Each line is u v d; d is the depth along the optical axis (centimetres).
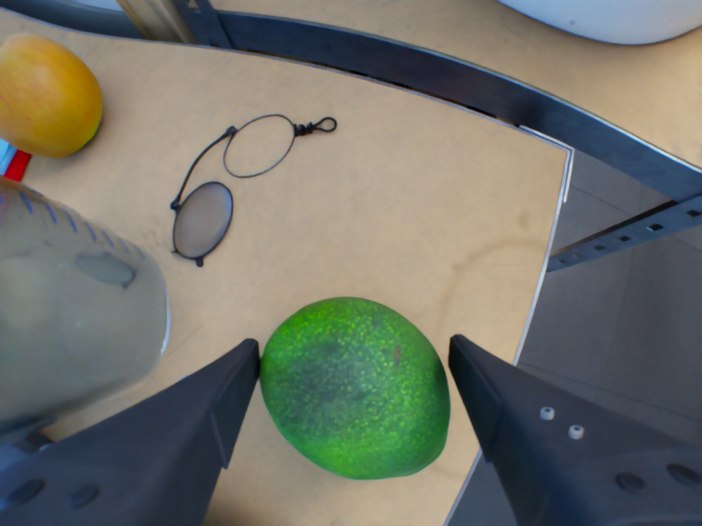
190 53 21.1
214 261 18.8
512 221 18.3
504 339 17.5
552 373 101.6
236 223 19.1
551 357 102.2
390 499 16.5
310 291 18.3
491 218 18.4
